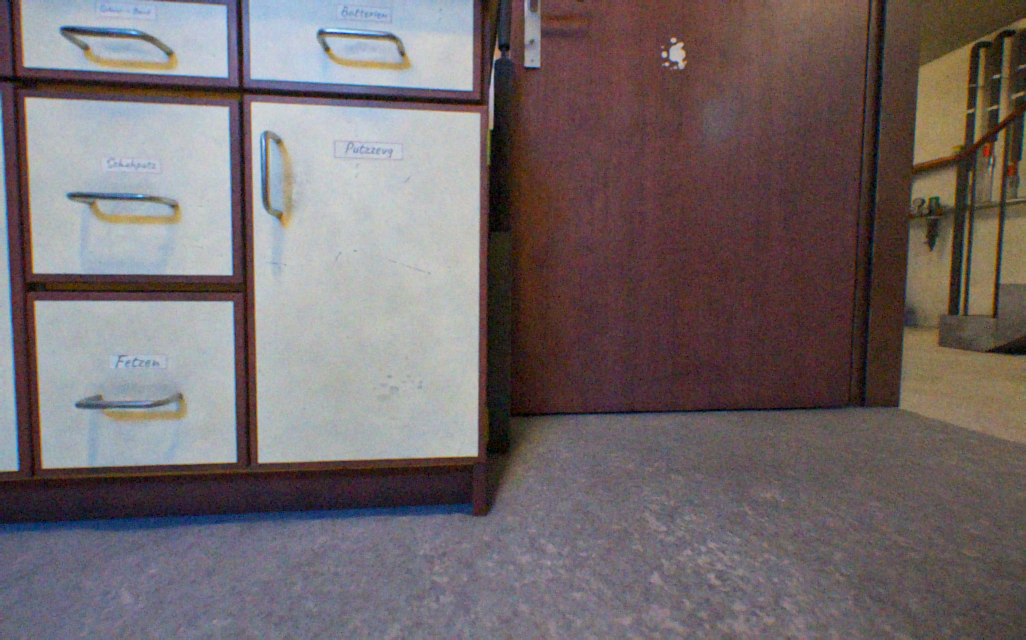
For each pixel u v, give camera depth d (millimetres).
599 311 984
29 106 471
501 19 783
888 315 1070
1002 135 2598
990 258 2654
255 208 500
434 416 534
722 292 1012
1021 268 2506
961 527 551
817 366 1047
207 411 506
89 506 546
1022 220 2503
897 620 398
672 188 987
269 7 490
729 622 394
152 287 511
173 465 508
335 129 505
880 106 1042
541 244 963
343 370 520
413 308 524
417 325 526
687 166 988
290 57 495
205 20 484
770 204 1013
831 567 471
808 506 599
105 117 479
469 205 525
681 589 435
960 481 679
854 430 910
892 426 938
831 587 440
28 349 489
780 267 1024
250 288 506
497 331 756
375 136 509
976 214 2729
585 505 596
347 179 509
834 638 377
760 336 1028
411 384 529
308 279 510
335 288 514
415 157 515
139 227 489
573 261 972
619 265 983
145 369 497
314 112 501
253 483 565
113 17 475
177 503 557
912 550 502
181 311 498
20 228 480
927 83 3023
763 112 999
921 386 1305
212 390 506
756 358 1029
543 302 970
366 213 513
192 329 500
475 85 520
